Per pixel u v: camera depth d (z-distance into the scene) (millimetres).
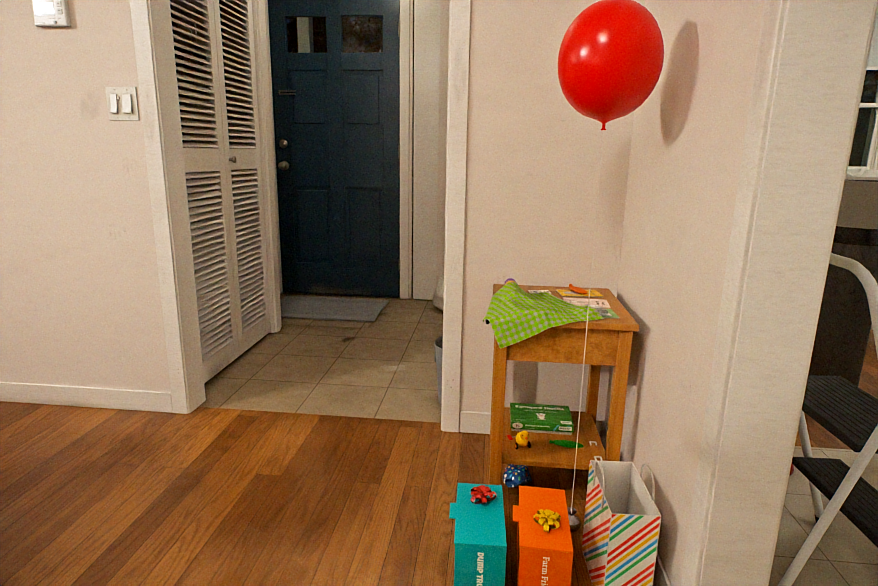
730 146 1040
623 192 1849
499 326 1522
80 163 2033
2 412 2213
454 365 2048
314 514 1623
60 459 1887
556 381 2031
